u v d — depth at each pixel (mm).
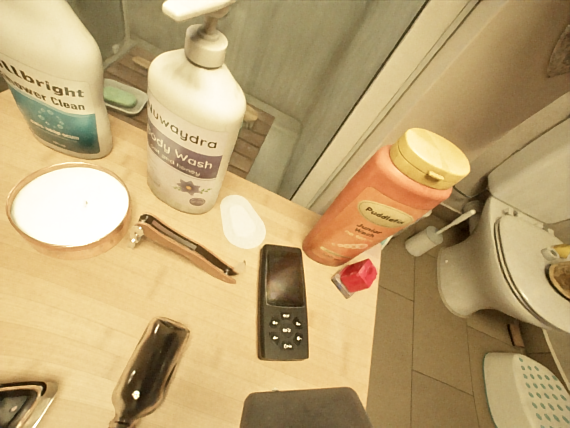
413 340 1352
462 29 298
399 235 1645
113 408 270
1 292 285
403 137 258
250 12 1246
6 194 325
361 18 1139
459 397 1294
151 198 380
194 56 233
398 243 1613
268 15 1237
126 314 308
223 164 319
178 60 244
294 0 1171
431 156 251
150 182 369
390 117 382
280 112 1572
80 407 264
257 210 426
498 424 1280
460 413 1260
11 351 269
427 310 1461
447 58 300
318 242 381
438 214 1815
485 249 1296
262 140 919
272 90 1488
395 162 263
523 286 1116
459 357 1393
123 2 1333
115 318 303
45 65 272
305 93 1453
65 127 330
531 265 1187
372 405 1149
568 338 1454
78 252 303
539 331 1538
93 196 331
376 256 461
